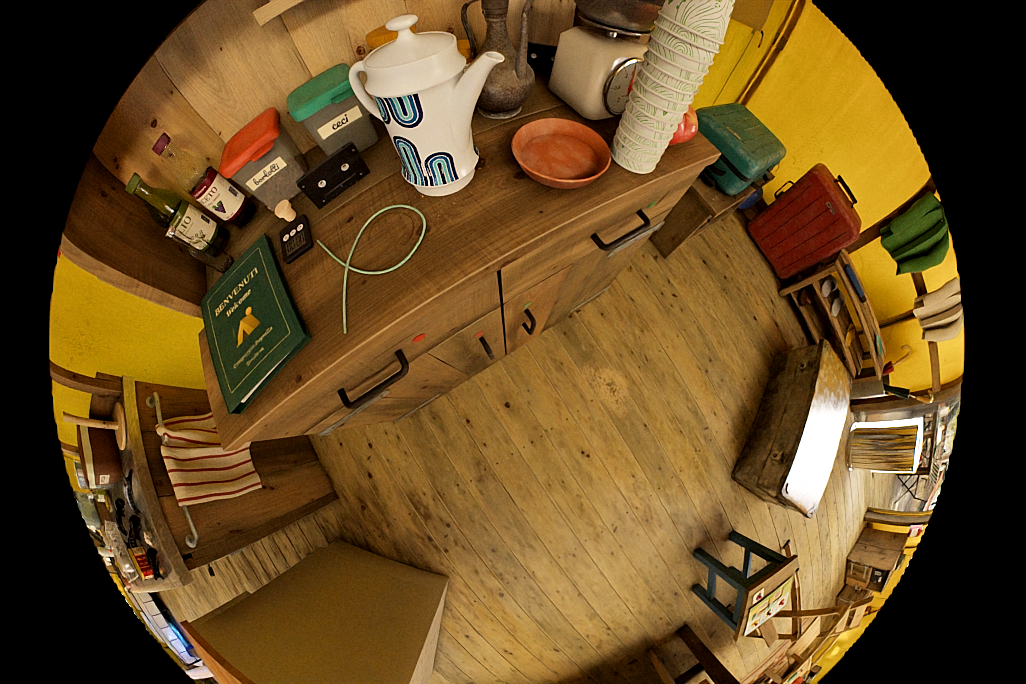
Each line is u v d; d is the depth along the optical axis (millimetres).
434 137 241
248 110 229
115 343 270
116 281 127
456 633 916
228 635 230
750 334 1187
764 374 1143
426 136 237
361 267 320
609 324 1206
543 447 1106
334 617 549
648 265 1264
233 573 912
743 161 655
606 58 255
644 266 1263
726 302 1224
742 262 1273
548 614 940
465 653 885
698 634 842
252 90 206
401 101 190
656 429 1109
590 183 341
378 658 449
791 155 897
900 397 526
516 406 1142
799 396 867
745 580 620
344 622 546
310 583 657
